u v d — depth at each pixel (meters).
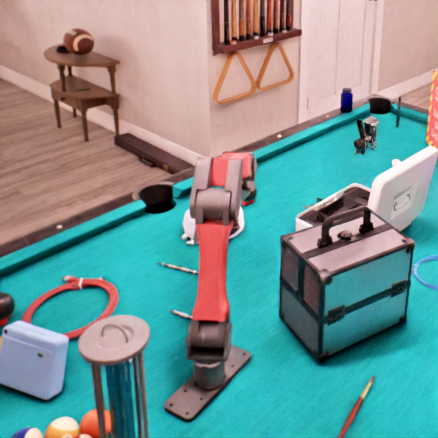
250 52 3.654
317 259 1.287
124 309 1.444
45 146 3.896
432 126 2.416
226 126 3.652
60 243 1.613
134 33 3.750
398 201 1.701
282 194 2.008
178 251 1.675
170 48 3.571
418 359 1.354
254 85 3.691
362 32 4.577
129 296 1.488
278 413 1.195
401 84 5.214
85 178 3.540
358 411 1.212
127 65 3.887
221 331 1.204
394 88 5.135
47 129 4.140
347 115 2.600
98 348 0.765
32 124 4.201
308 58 4.090
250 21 3.509
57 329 1.369
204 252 1.197
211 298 1.202
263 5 3.563
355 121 2.649
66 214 3.170
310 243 1.342
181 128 3.713
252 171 1.453
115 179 3.552
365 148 2.340
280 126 4.064
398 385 1.281
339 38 4.347
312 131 2.414
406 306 1.433
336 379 1.285
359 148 2.317
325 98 4.399
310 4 3.991
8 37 4.783
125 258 1.630
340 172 2.184
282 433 1.153
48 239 1.620
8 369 1.194
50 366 1.171
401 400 1.244
